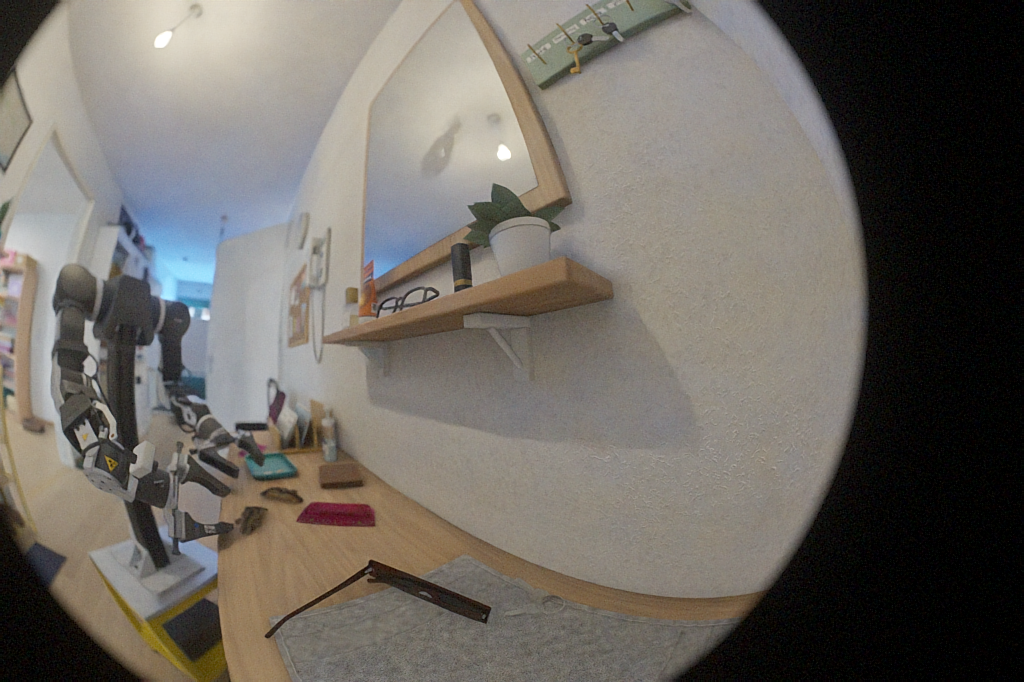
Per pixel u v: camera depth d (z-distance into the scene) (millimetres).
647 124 168
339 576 216
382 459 551
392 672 77
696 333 142
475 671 72
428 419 433
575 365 241
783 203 58
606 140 212
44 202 1078
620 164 202
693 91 111
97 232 1397
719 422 109
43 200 1042
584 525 188
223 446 463
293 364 1559
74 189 1262
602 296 201
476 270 375
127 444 351
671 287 165
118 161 1303
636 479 161
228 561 194
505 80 304
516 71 292
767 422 66
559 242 268
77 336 249
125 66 601
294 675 57
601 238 226
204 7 551
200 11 556
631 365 191
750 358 94
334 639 112
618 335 206
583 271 171
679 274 158
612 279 215
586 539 179
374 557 261
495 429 316
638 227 192
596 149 224
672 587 71
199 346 3319
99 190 1273
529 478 261
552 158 252
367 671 77
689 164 139
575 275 160
